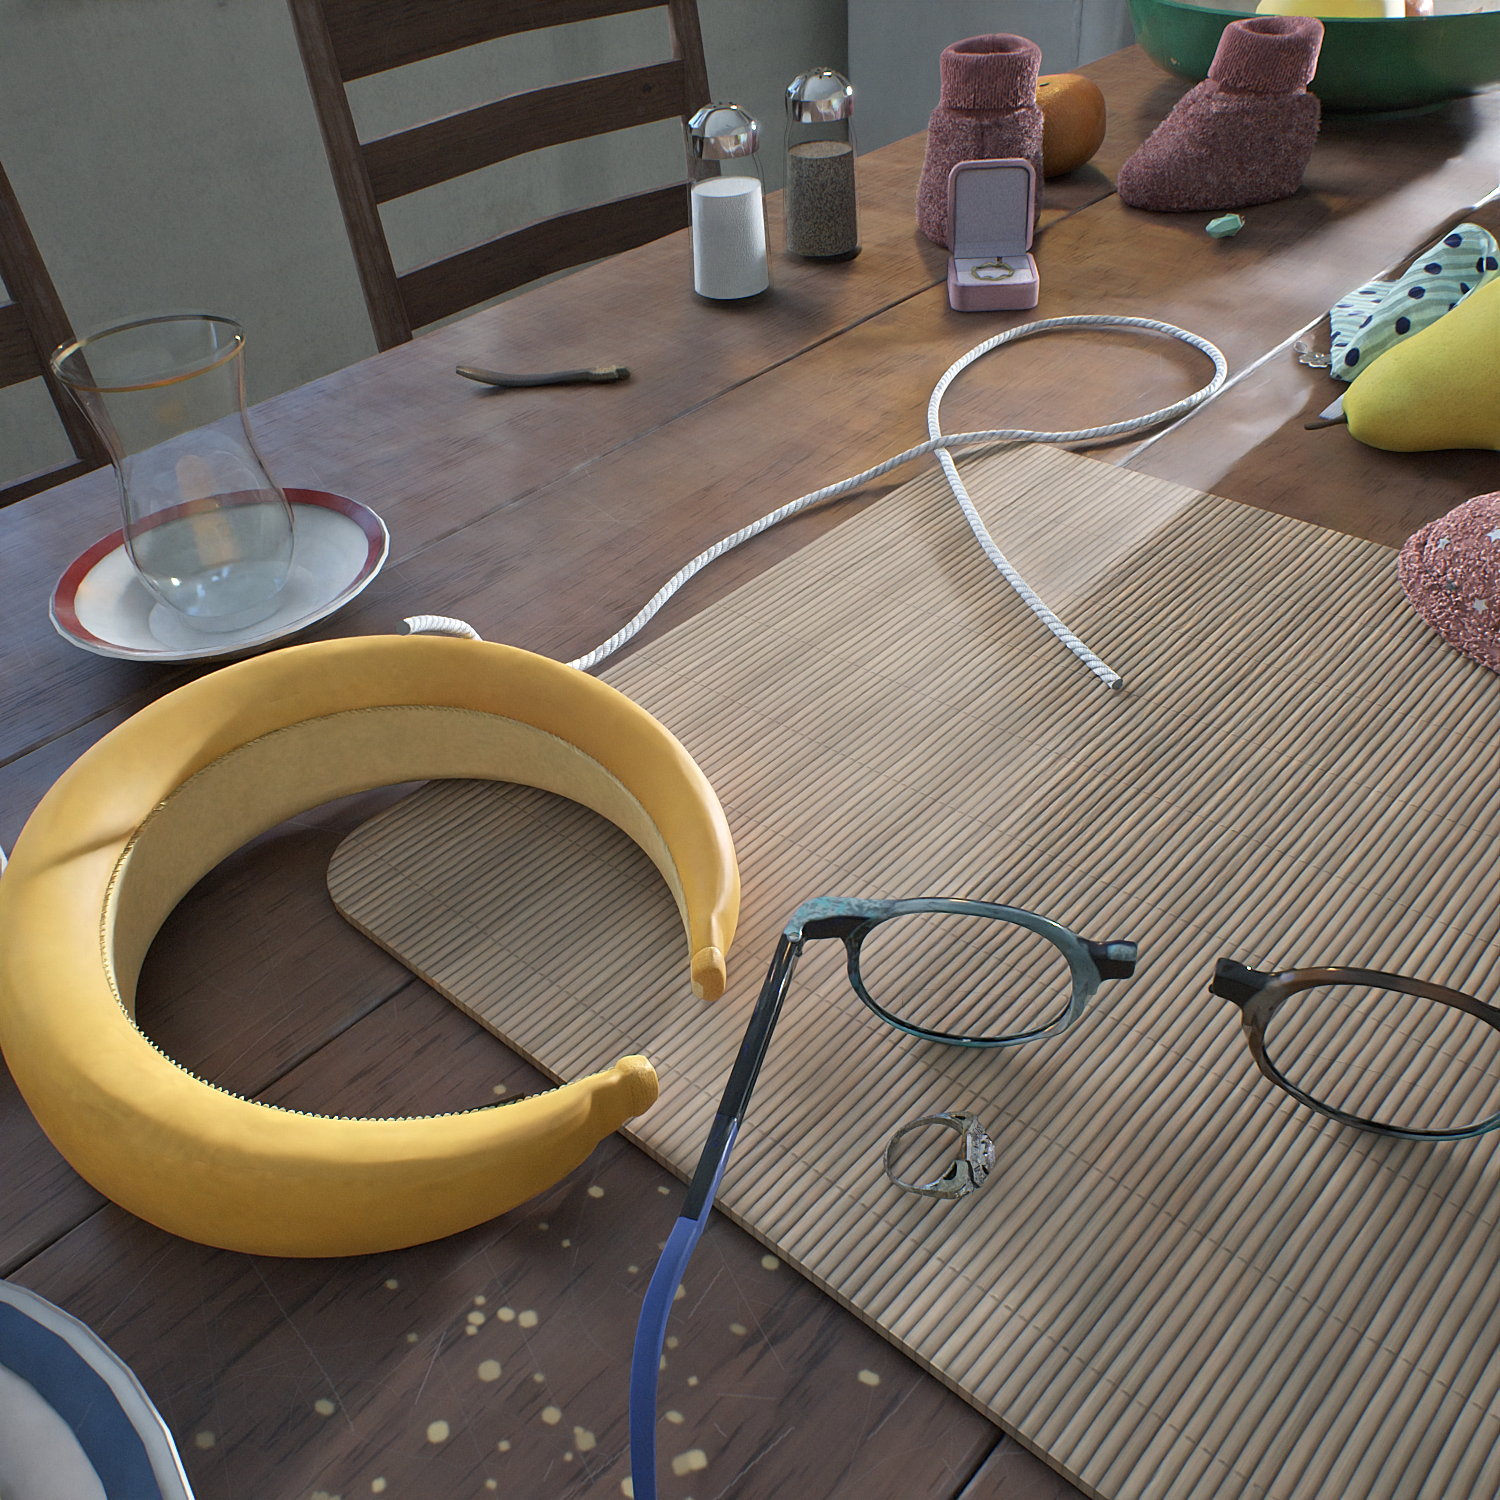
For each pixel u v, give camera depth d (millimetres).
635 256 742
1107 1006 311
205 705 347
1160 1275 260
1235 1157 278
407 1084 313
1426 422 491
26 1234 288
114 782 328
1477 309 480
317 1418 254
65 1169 301
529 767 370
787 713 405
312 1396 257
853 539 481
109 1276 280
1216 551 459
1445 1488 227
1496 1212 265
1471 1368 242
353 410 608
